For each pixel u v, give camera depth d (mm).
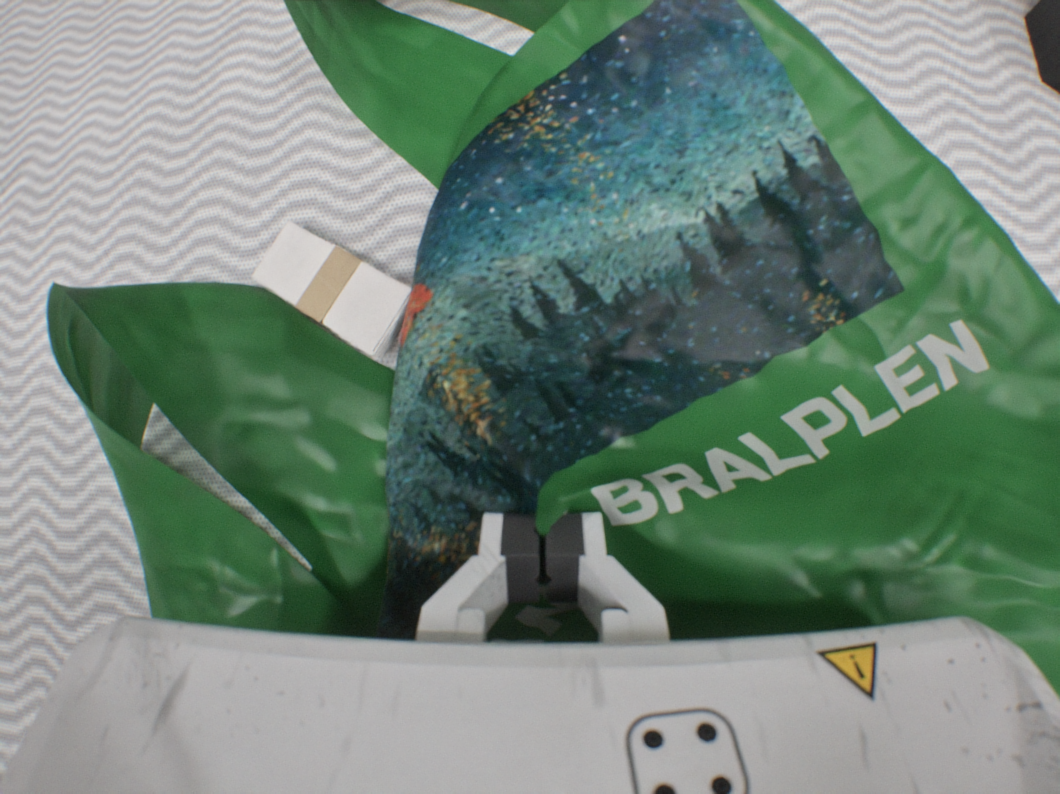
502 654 104
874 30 196
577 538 142
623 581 129
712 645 105
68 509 195
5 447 202
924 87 190
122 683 93
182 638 103
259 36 222
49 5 248
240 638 105
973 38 192
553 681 99
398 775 84
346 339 194
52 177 223
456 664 102
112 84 229
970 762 78
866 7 198
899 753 82
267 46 220
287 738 88
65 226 217
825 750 84
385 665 101
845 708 90
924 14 196
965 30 193
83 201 218
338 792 80
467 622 119
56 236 217
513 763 86
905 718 87
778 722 90
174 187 212
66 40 240
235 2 228
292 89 214
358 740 88
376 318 185
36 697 184
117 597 187
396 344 192
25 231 220
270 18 223
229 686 95
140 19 235
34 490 198
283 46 219
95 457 197
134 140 220
